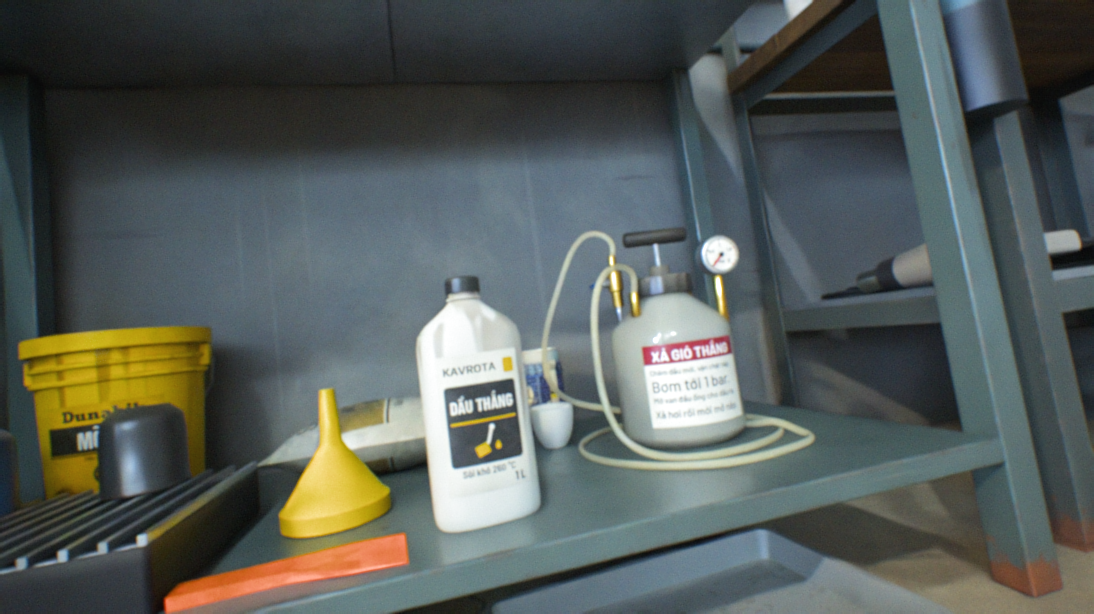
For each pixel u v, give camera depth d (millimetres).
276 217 923
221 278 891
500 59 939
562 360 1008
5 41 723
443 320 481
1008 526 522
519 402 486
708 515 440
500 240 1009
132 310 856
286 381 895
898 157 1254
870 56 1001
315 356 910
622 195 1078
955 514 712
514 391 484
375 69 917
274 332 900
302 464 660
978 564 580
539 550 406
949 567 582
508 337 490
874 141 1243
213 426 862
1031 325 615
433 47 874
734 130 1159
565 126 1068
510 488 469
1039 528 516
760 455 568
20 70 789
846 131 1228
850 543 670
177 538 412
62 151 860
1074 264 801
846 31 824
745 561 640
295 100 954
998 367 529
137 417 521
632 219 1077
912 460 493
